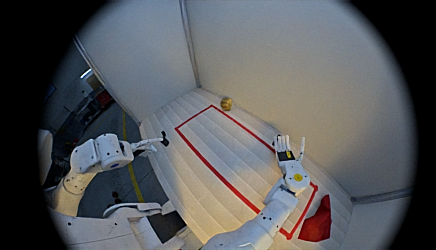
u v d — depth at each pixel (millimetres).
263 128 585
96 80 1643
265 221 185
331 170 391
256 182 423
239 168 460
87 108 1720
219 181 429
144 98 571
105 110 2575
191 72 723
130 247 89
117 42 175
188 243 526
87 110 1757
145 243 146
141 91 517
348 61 107
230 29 287
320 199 350
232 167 463
